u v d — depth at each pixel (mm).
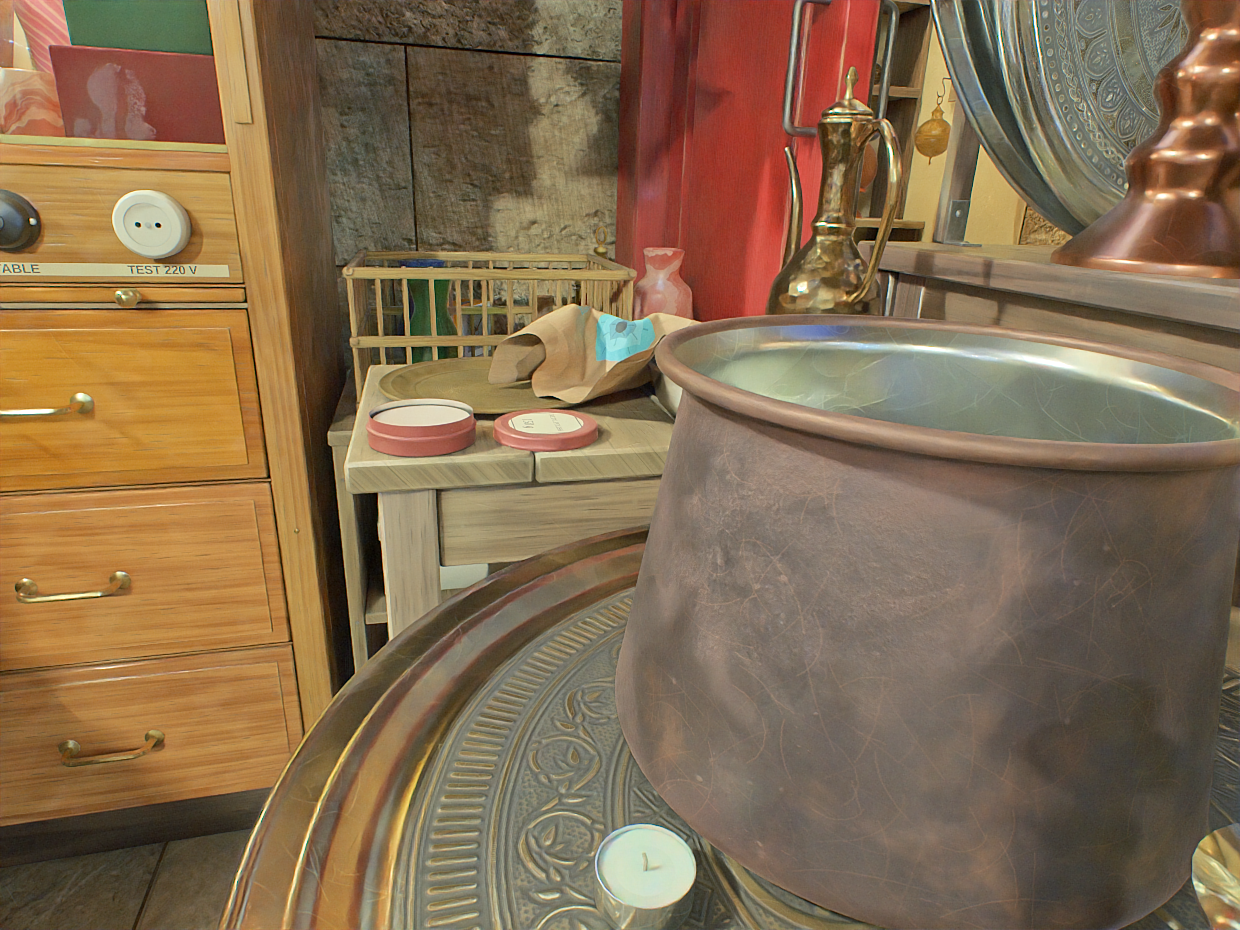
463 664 419
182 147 801
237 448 915
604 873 280
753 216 1096
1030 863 257
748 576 280
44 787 999
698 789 304
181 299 848
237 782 1069
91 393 855
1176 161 576
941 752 253
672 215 1424
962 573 242
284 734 1061
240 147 813
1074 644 243
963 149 870
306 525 971
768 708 278
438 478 545
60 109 808
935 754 253
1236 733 389
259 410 911
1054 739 249
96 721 986
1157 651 250
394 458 538
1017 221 2630
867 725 259
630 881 278
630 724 349
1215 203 576
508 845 307
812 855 275
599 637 453
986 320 736
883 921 269
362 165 1456
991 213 2746
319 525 1028
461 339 1058
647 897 272
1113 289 574
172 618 965
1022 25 745
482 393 708
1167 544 243
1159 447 217
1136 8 758
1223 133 568
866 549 251
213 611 976
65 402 851
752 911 282
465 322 1386
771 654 275
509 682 409
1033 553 237
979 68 758
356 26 1378
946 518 240
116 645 959
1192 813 281
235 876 274
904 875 263
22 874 1052
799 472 262
